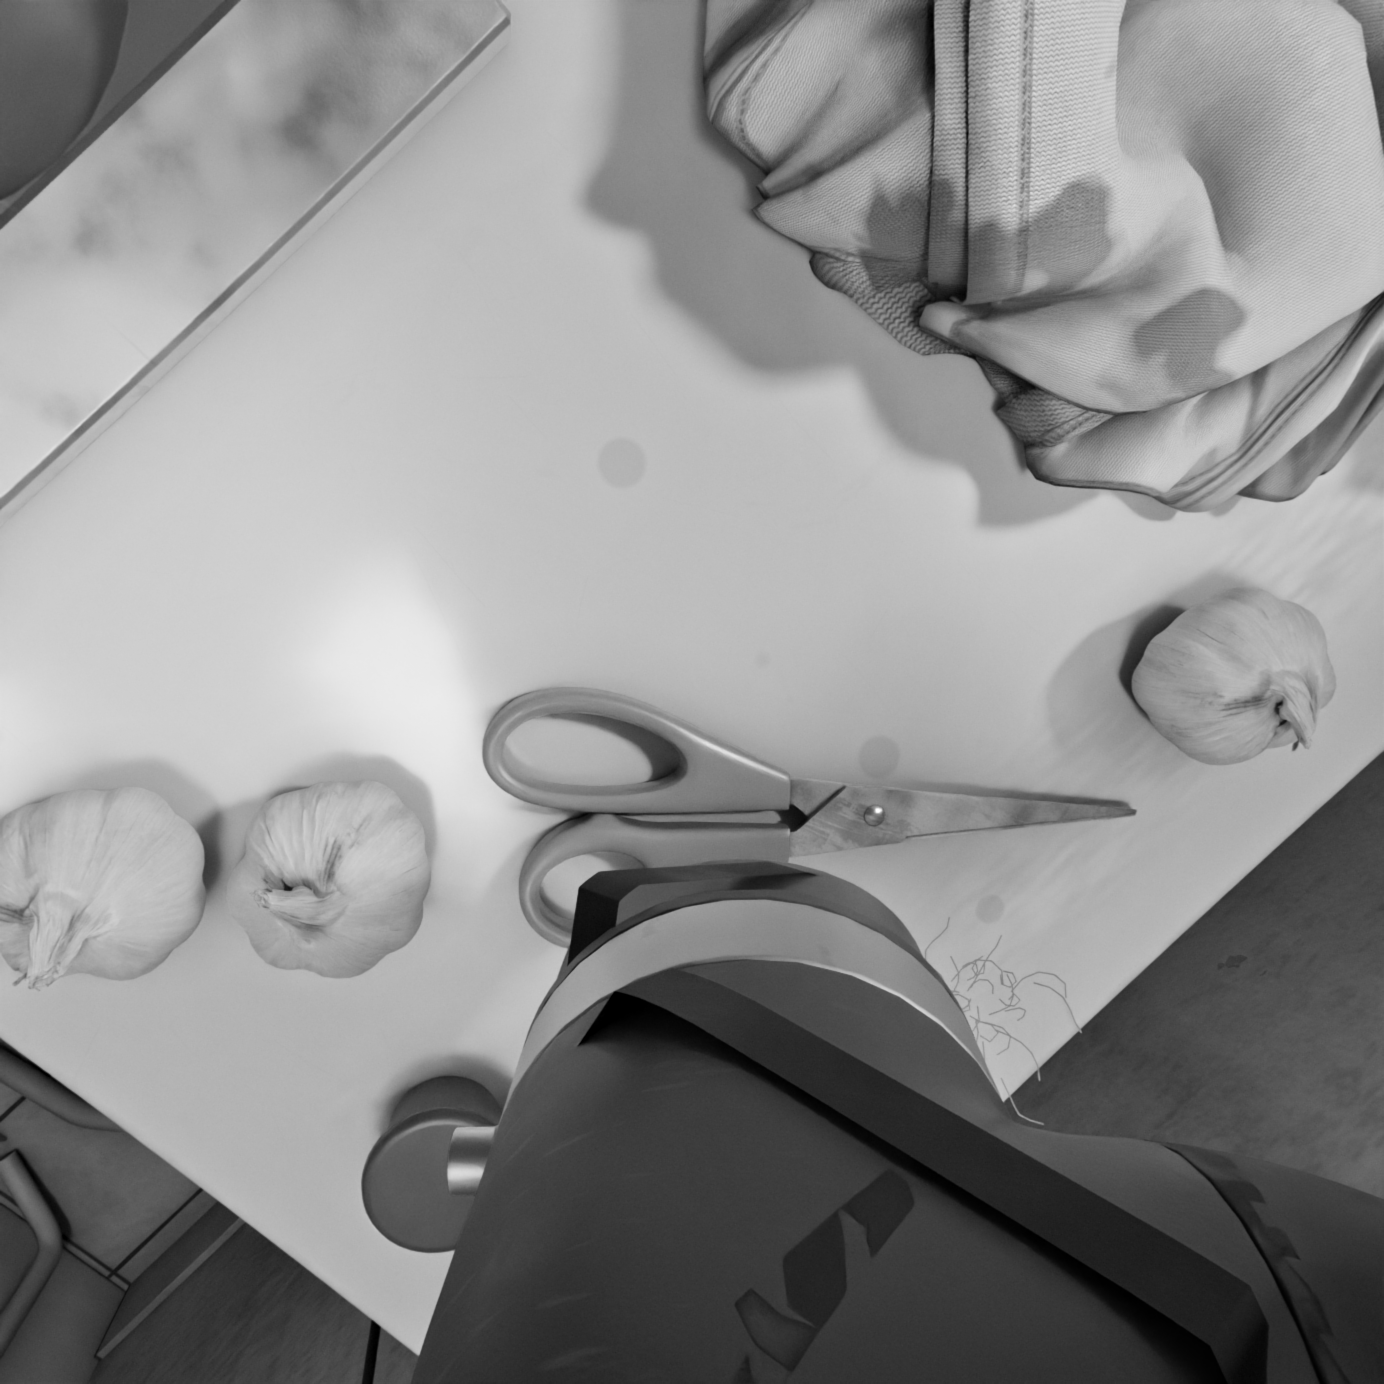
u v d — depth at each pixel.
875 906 0.213
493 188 0.285
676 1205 0.102
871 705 0.327
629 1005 0.145
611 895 0.176
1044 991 0.354
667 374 0.300
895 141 0.244
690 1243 0.098
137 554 0.286
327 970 0.278
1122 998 0.483
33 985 0.253
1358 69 0.257
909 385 0.312
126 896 0.262
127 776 0.295
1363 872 0.444
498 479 0.297
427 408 0.291
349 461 0.290
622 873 0.185
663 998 0.134
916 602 0.323
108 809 0.268
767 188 0.266
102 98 0.252
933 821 0.328
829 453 0.311
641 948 0.160
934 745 0.332
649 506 0.305
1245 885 0.483
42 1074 1.138
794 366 0.305
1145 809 0.348
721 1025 0.129
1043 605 0.330
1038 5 0.225
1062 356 0.276
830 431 0.310
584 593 0.307
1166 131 0.271
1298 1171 0.123
